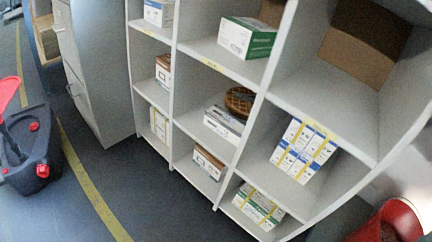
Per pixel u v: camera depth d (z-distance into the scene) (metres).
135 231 0.633
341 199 0.342
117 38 0.629
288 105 0.349
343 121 0.341
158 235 0.641
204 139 0.603
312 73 0.484
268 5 0.636
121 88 0.769
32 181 0.581
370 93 0.485
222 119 0.600
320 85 0.438
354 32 0.488
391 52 0.431
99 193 0.709
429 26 0.198
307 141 0.459
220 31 0.490
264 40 0.447
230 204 0.723
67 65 0.761
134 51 0.674
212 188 0.764
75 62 0.606
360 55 0.506
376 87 0.508
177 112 0.649
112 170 0.801
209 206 0.764
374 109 0.413
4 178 0.477
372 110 0.406
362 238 0.390
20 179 0.530
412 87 0.254
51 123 0.723
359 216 0.603
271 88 0.379
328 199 0.408
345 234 0.546
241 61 0.450
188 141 0.825
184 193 0.790
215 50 0.474
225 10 0.536
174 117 0.651
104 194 0.712
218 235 0.678
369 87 0.521
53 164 0.652
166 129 0.819
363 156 0.283
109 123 0.815
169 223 0.683
